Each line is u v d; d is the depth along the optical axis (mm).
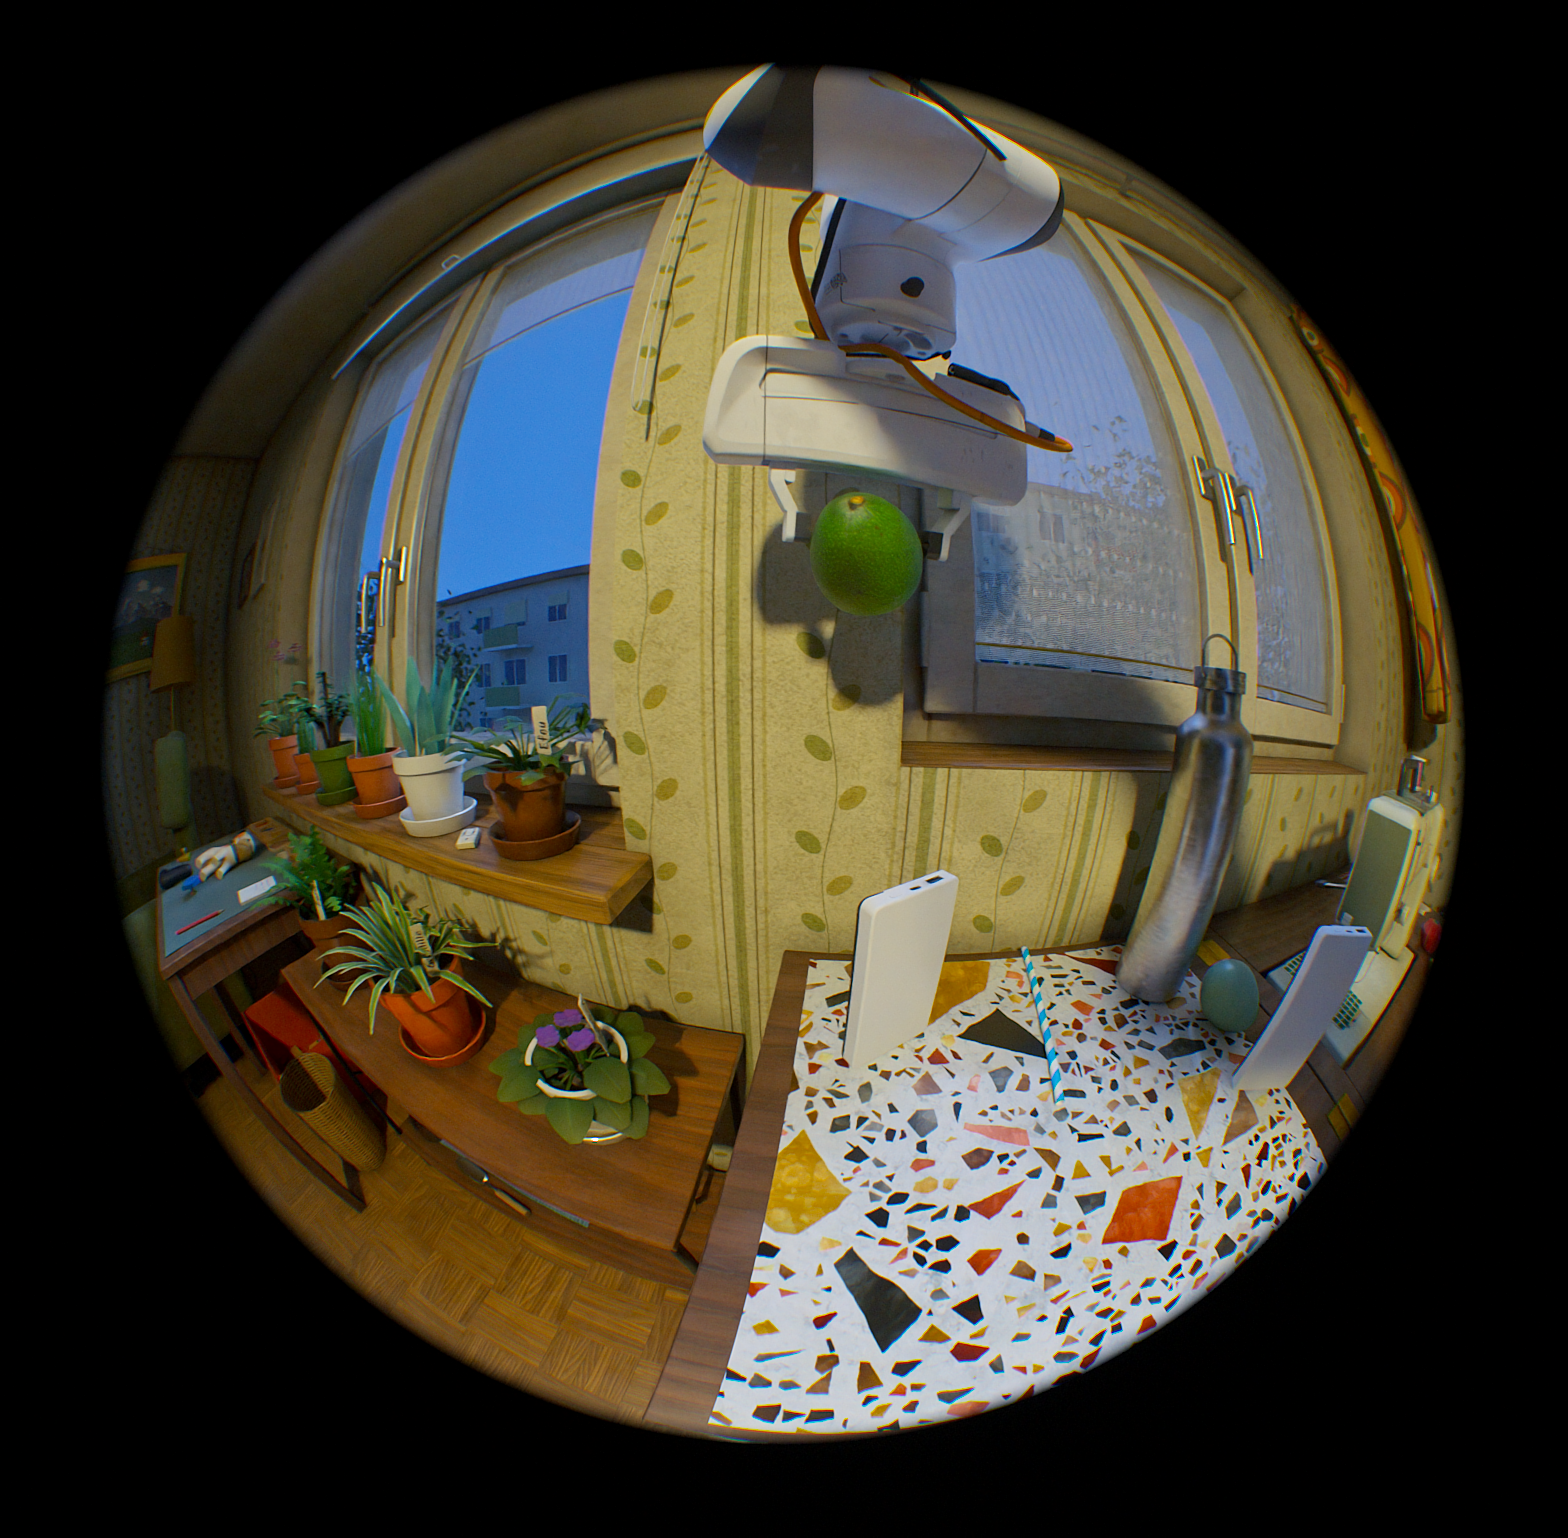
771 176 55
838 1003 324
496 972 485
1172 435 317
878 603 230
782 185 64
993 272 302
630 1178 231
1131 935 282
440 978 321
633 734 396
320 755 434
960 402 157
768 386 171
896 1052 263
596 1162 241
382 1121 435
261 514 494
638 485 348
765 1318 66
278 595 496
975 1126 184
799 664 362
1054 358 332
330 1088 349
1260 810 302
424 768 388
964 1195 134
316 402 376
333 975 334
